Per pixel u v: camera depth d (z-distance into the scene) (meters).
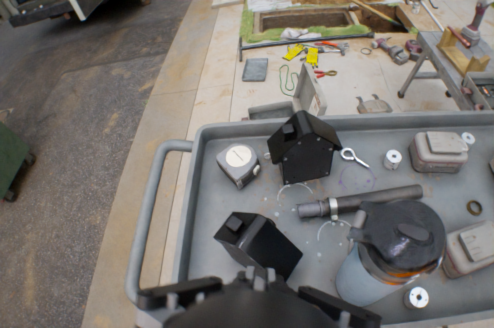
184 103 2.007
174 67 2.314
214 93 2.009
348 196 0.505
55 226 1.516
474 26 1.201
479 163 0.536
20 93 2.560
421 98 1.745
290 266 0.383
